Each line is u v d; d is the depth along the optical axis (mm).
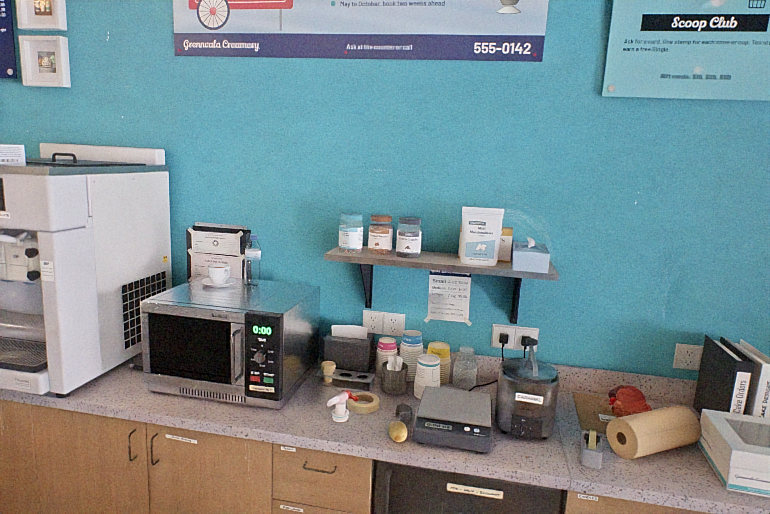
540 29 1913
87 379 1906
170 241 2339
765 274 1914
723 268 1938
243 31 2126
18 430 1935
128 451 1805
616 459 1633
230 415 1784
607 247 2005
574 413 1919
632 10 1824
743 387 1723
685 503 1468
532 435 1698
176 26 2182
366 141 2116
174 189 2324
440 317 2185
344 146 2138
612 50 1859
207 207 2308
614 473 1558
